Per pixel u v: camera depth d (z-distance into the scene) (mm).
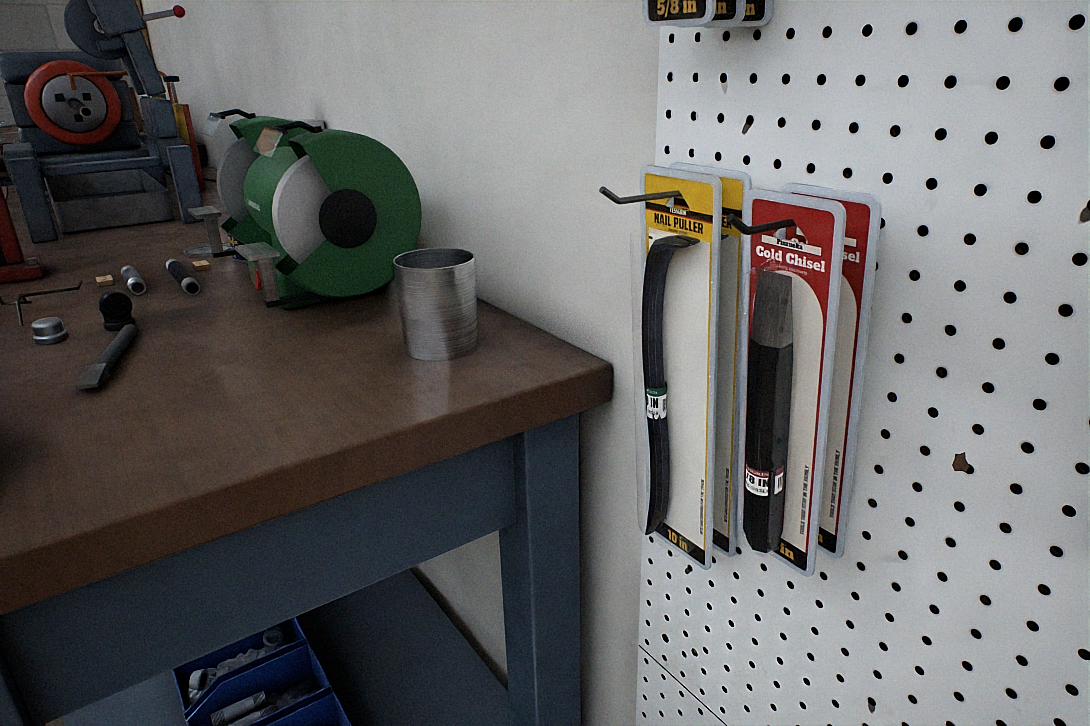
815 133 433
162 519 521
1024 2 329
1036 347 361
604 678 926
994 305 372
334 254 824
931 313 401
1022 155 345
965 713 445
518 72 755
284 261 845
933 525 432
